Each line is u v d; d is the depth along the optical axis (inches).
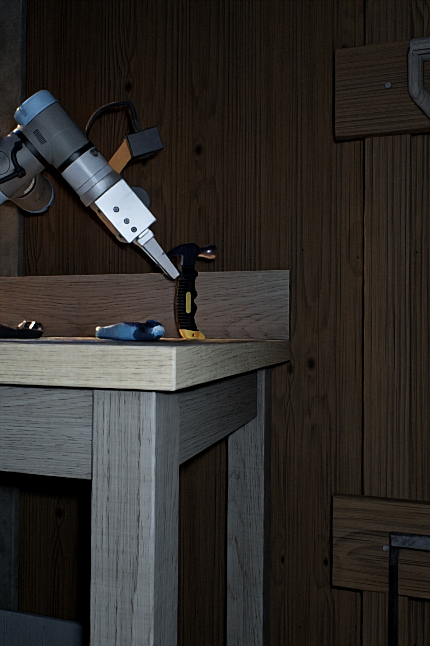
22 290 43.74
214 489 43.03
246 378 33.01
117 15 46.14
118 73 46.04
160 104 44.84
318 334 40.84
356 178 40.08
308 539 40.74
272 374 41.88
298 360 41.09
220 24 43.54
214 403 26.96
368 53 33.76
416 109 32.88
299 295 41.16
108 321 41.44
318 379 40.79
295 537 40.92
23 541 47.94
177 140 44.52
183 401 22.88
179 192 44.41
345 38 40.39
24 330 28.48
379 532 33.10
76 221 47.01
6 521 47.21
